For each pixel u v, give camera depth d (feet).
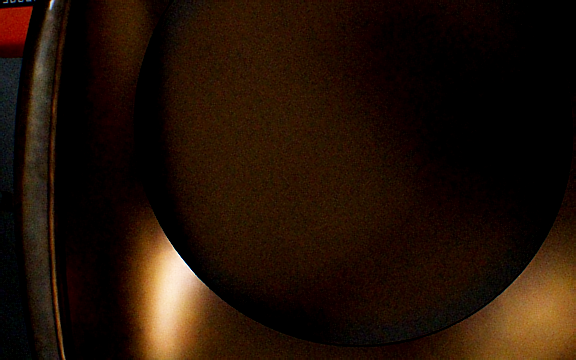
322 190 0.411
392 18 0.381
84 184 0.416
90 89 0.411
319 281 0.423
